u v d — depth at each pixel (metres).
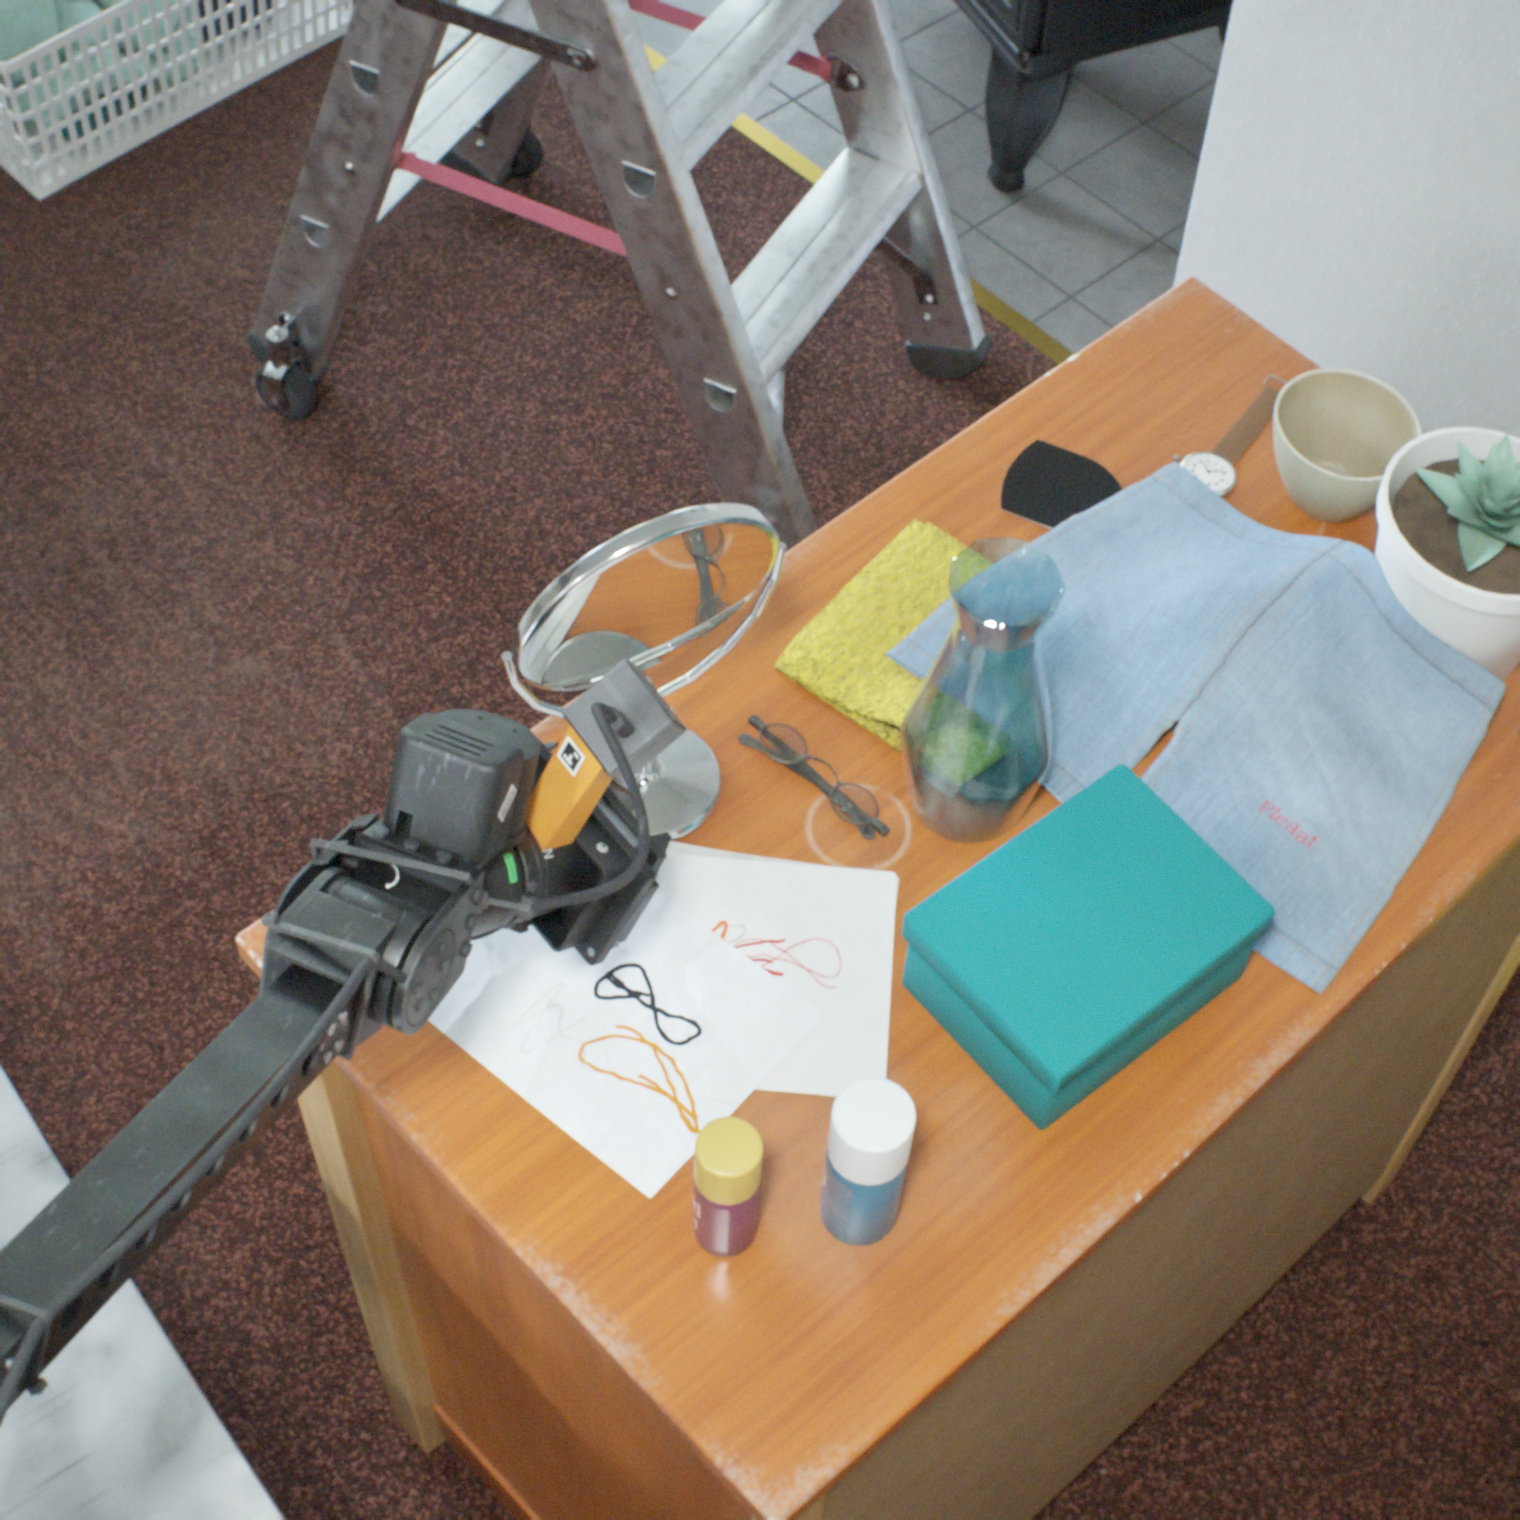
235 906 2.268
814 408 2.683
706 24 2.259
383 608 2.492
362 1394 1.980
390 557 2.534
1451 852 1.382
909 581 1.482
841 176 2.489
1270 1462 1.965
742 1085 1.276
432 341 2.731
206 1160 0.892
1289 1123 1.495
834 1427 1.164
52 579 2.504
